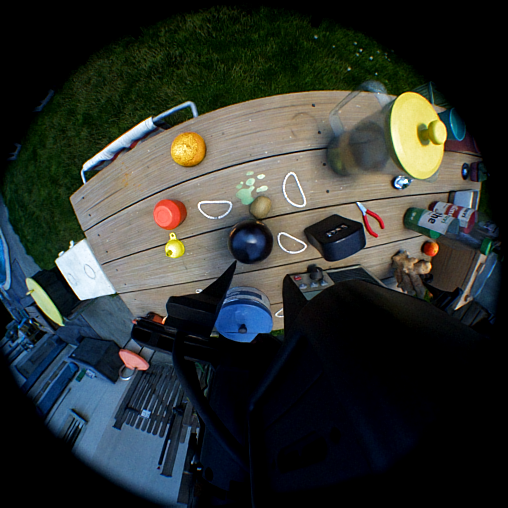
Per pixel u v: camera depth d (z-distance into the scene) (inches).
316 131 9.58
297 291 5.29
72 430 39.42
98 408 55.38
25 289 78.68
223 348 3.43
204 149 10.27
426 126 3.14
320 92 7.99
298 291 5.31
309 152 10.43
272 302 17.43
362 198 11.61
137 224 13.94
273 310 18.03
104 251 15.67
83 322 79.68
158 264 15.96
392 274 14.93
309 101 8.48
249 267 15.48
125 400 63.55
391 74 18.21
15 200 37.14
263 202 10.84
